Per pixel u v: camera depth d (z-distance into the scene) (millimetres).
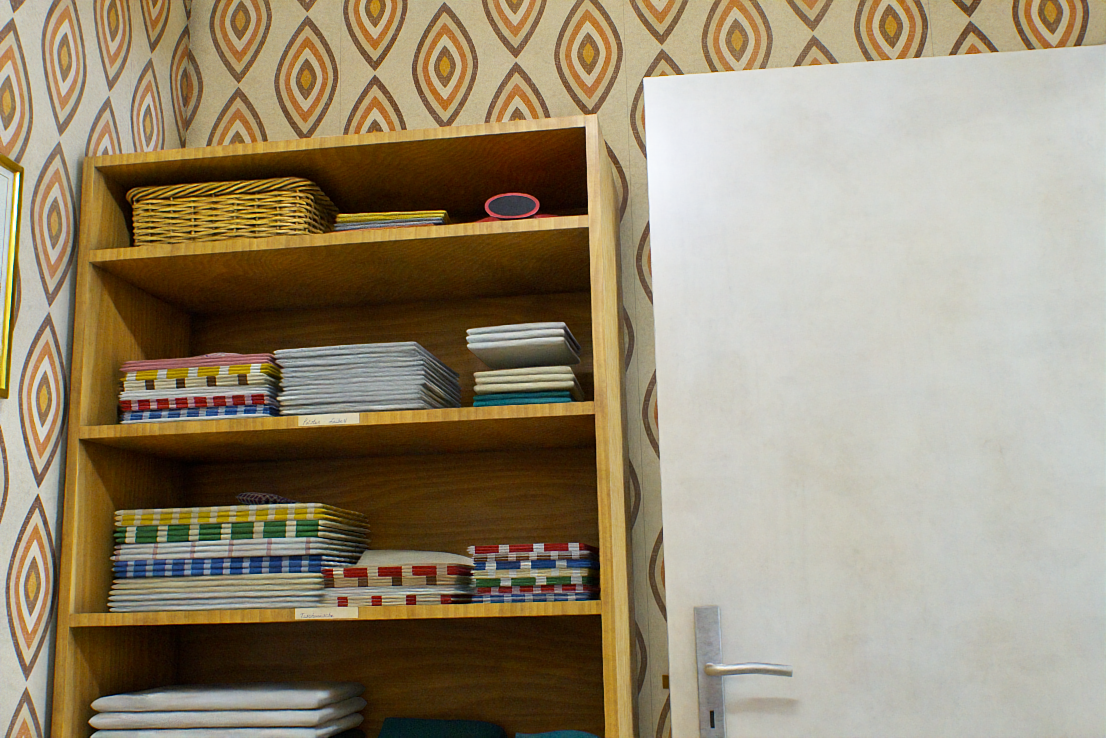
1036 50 1849
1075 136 1815
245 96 2177
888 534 1731
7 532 1569
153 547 1744
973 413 1751
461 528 1955
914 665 1692
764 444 1777
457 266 1831
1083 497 1710
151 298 1949
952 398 1759
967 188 1818
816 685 1701
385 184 1894
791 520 1750
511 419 1629
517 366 1851
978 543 1714
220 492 2029
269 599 1699
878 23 2024
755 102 1884
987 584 1702
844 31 2031
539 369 1692
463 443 1861
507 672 1899
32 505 1629
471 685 1903
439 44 2139
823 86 1876
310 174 1841
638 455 1941
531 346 1708
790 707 1699
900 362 1778
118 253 1752
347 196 1945
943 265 1799
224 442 1782
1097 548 1695
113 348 1816
